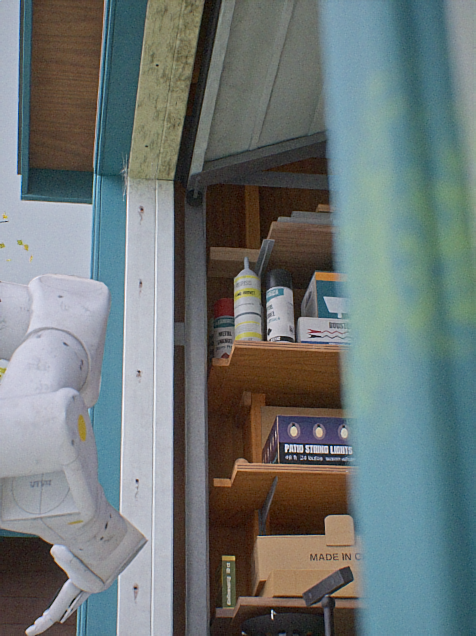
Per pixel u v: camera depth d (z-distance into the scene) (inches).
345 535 114.21
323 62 119.19
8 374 58.86
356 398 9.70
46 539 60.53
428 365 8.34
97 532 61.05
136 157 122.10
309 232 123.93
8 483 58.56
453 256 8.76
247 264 124.80
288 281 123.08
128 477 111.04
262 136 126.39
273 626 107.56
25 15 139.03
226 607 112.30
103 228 122.66
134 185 124.77
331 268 130.04
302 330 121.07
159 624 105.49
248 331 120.26
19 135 155.25
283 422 115.76
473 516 7.95
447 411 8.28
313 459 114.53
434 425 8.15
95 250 121.44
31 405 56.13
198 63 150.45
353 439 9.74
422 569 7.78
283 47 114.58
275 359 120.91
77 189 155.33
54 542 60.70
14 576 291.74
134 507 109.88
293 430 115.54
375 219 9.37
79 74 150.16
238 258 130.02
